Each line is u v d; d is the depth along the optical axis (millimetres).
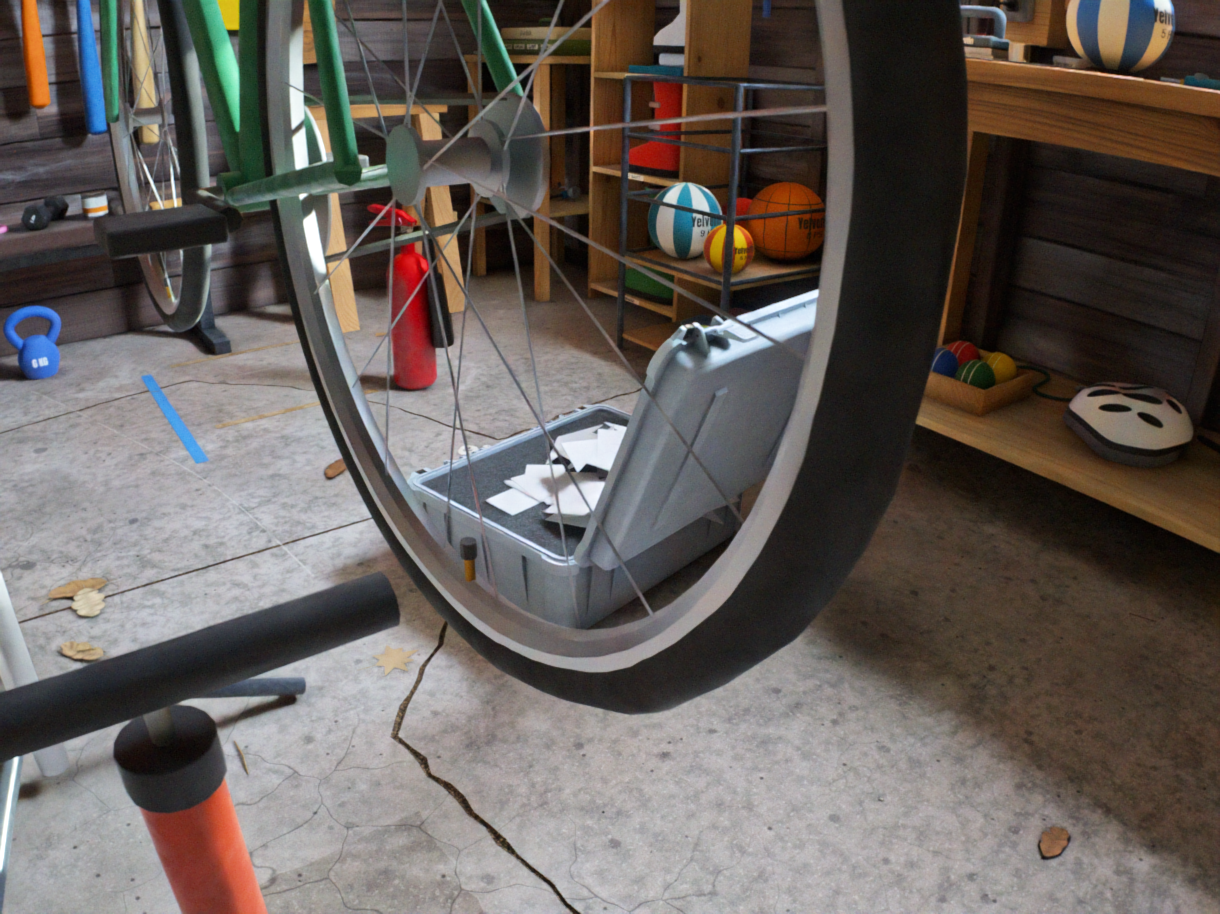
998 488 1928
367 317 2991
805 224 2424
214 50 872
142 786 368
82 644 1335
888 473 314
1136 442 1610
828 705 1278
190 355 2624
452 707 1262
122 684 354
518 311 3079
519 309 3101
